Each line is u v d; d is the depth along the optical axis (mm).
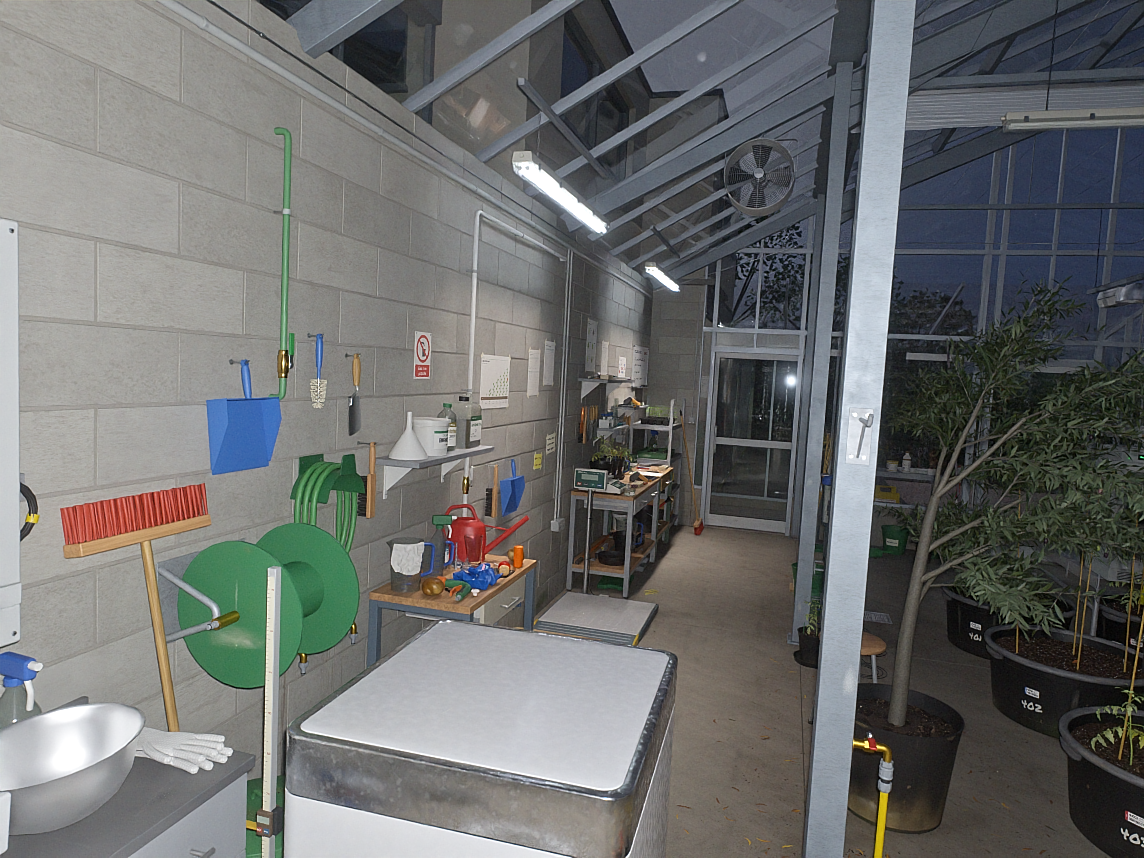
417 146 3190
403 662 1848
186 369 2060
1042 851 2853
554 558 5600
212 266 2124
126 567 1917
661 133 8629
